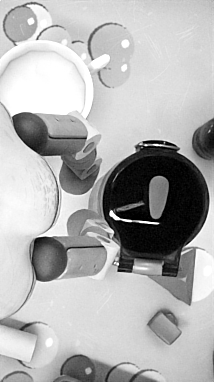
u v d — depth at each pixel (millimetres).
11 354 729
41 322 756
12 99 739
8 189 277
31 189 282
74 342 757
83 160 369
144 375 760
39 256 300
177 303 765
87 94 704
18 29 768
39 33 769
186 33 778
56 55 720
